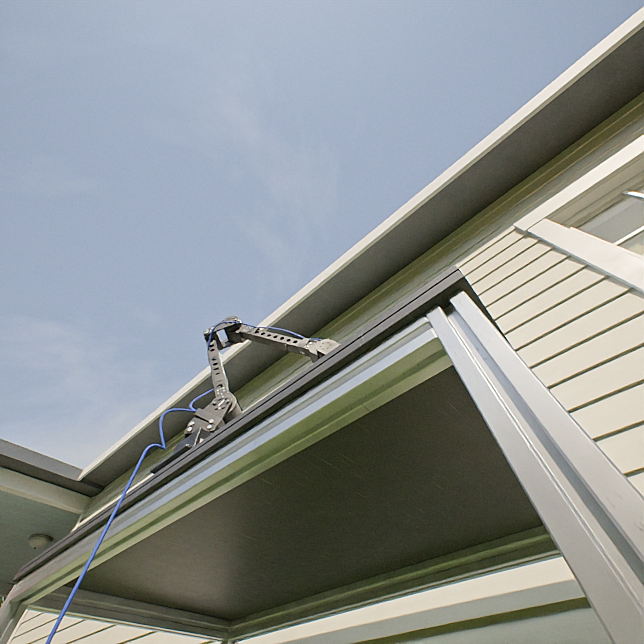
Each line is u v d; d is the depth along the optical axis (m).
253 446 0.441
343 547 0.770
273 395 0.471
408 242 2.089
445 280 0.357
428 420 0.482
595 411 0.910
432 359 0.350
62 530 4.385
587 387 0.959
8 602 0.795
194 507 0.531
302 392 0.440
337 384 0.405
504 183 1.882
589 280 1.173
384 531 0.719
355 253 2.099
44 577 0.716
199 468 0.517
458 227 2.034
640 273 1.044
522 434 0.211
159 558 0.787
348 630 0.992
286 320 2.439
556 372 1.048
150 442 3.333
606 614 0.142
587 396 0.942
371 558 0.817
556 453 0.200
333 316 2.426
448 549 0.790
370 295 2.275
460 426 0.493
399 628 0.902
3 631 0.770
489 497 0.633
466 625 0.816
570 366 1.029
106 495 3.589
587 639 0.670
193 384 2.812
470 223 1.964
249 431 0.476
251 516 0.662
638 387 0.880
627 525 0.154
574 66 1.630
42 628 2.549
